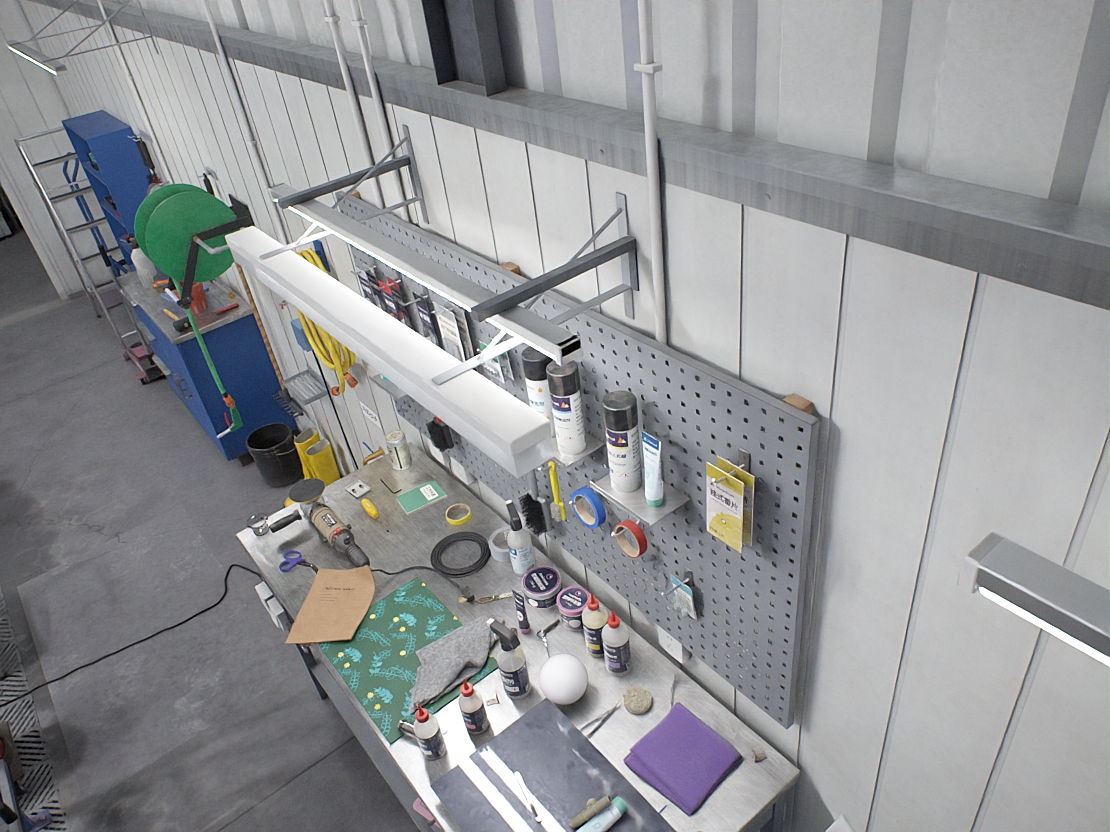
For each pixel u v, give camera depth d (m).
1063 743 1.246
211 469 4.659
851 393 1.272
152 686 3.446
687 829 1.799
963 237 1.011
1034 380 1.022
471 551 2.585
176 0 3.351
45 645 3.712
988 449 1.120
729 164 1.255
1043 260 0.946
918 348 1.137
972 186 1.046
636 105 1.498
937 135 1.063
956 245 1.023
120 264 6.923
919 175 1.095
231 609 3.751
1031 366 1.017
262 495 4.407
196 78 3.276
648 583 2.001
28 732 3.332
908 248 1.078
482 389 1.371
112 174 4.750
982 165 1.035
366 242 1.722
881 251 1.115
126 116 4.700
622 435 1.624
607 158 1.482
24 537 4.367
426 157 2.031
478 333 2.134
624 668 2.125
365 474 2.973
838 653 1.597
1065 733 1.234
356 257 2.600
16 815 2.632
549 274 1.443
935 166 1.084
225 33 2.824
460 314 2.106
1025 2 0.915
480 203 1.921
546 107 1.581
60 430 5.205
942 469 1.202
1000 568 0.647
